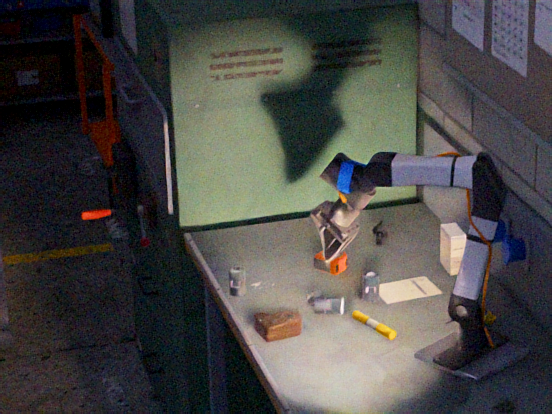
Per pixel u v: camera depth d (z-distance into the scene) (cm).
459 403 335.6
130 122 472.6
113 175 487.9
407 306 378.5
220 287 386.5
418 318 372.7
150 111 436.3
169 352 469.7
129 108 470.9
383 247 410.5
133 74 455.7
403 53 431.4
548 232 360.4
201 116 416.6
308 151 431.9
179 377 458.4
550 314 364.5
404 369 349.2
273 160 429.1
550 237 358.7
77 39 686.1
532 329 368.4
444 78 416.5
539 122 357.1
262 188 431.0
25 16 783.2
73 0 748.4
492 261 395.2
